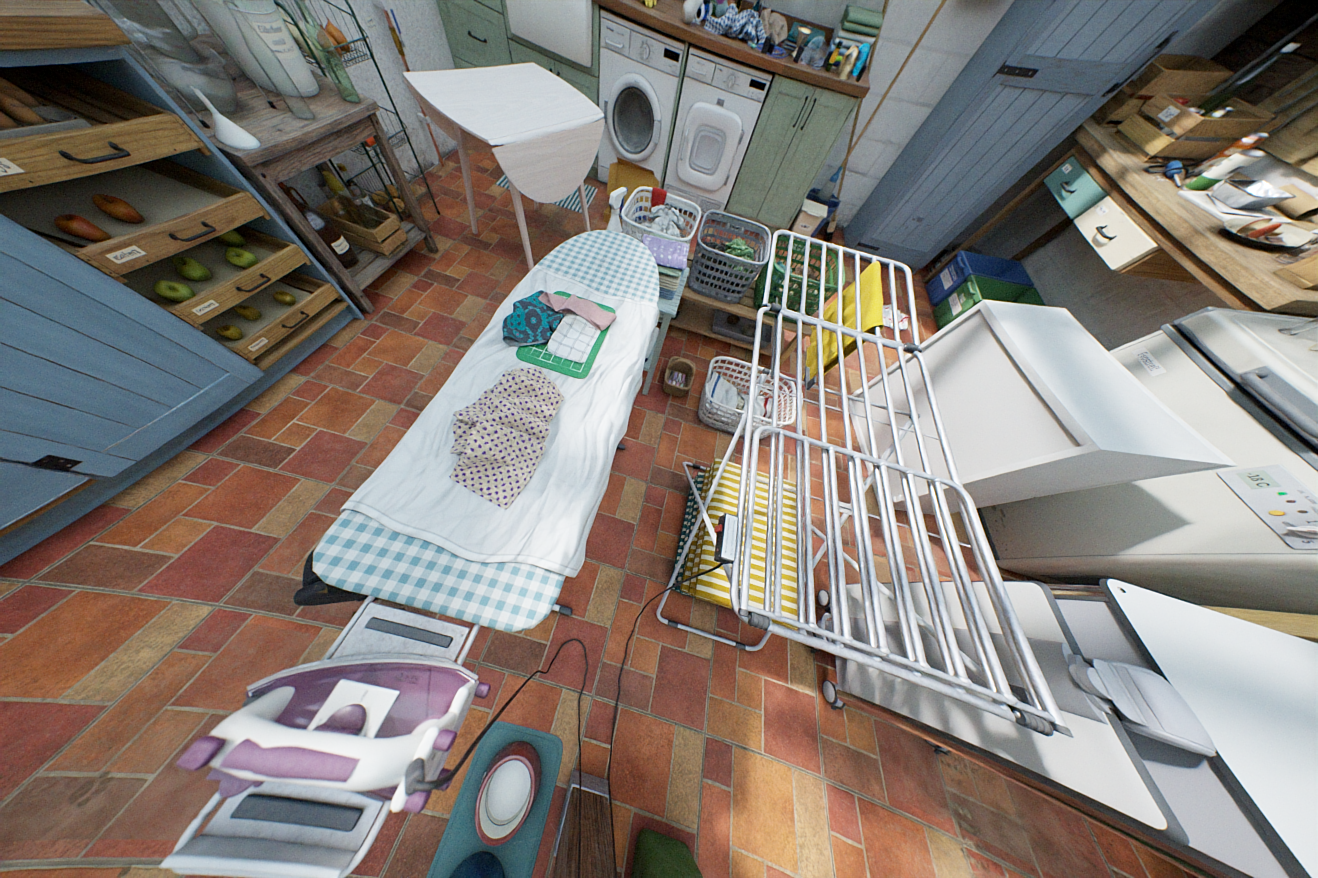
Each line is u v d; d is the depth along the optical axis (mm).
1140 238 1808
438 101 1584
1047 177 2335
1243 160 1770
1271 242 1602
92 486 1230
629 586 1368
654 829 1061
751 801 1128
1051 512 1551
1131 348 1528
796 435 768
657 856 948
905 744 1281
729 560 614
